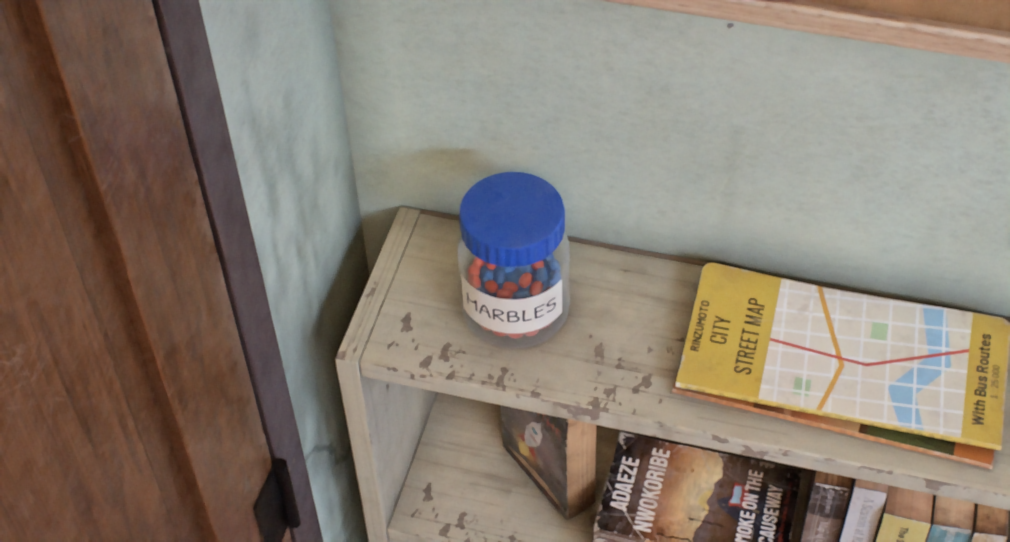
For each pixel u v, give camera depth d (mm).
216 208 1027
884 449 1182
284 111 1147
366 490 1398
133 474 989
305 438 1348
